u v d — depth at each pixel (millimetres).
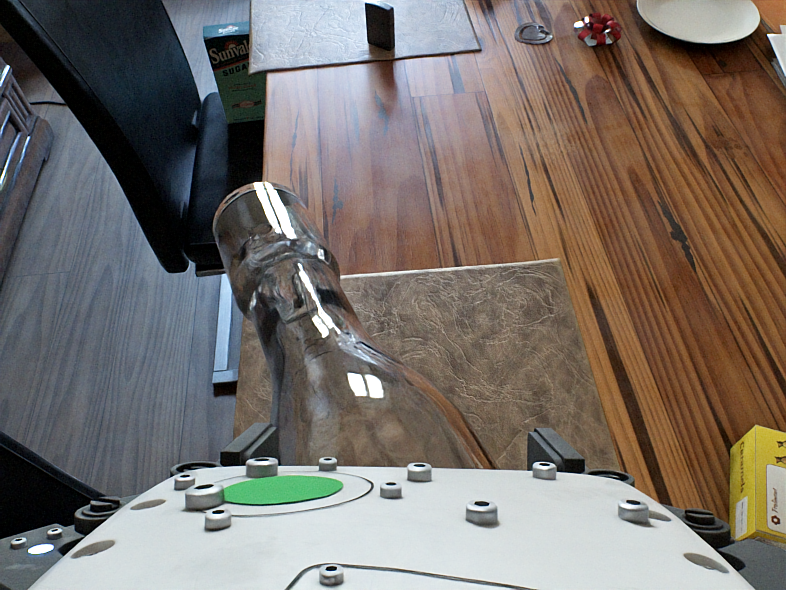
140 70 956
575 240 616
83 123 803
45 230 1663
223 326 1450
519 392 519
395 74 780
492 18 849
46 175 1787
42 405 1361
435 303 574
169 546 82
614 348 543
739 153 683
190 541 83
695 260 598
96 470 1272
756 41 804
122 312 1501
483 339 550
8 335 1470
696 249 606
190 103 1173
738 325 554
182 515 94
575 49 803
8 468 527
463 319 563
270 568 72
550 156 687
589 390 519
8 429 1330
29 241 1641
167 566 75
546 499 104
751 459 443
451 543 80
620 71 773
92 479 1262
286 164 689
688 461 483
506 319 562
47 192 1746
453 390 521
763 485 425
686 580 76
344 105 747
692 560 86
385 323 562
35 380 1398
